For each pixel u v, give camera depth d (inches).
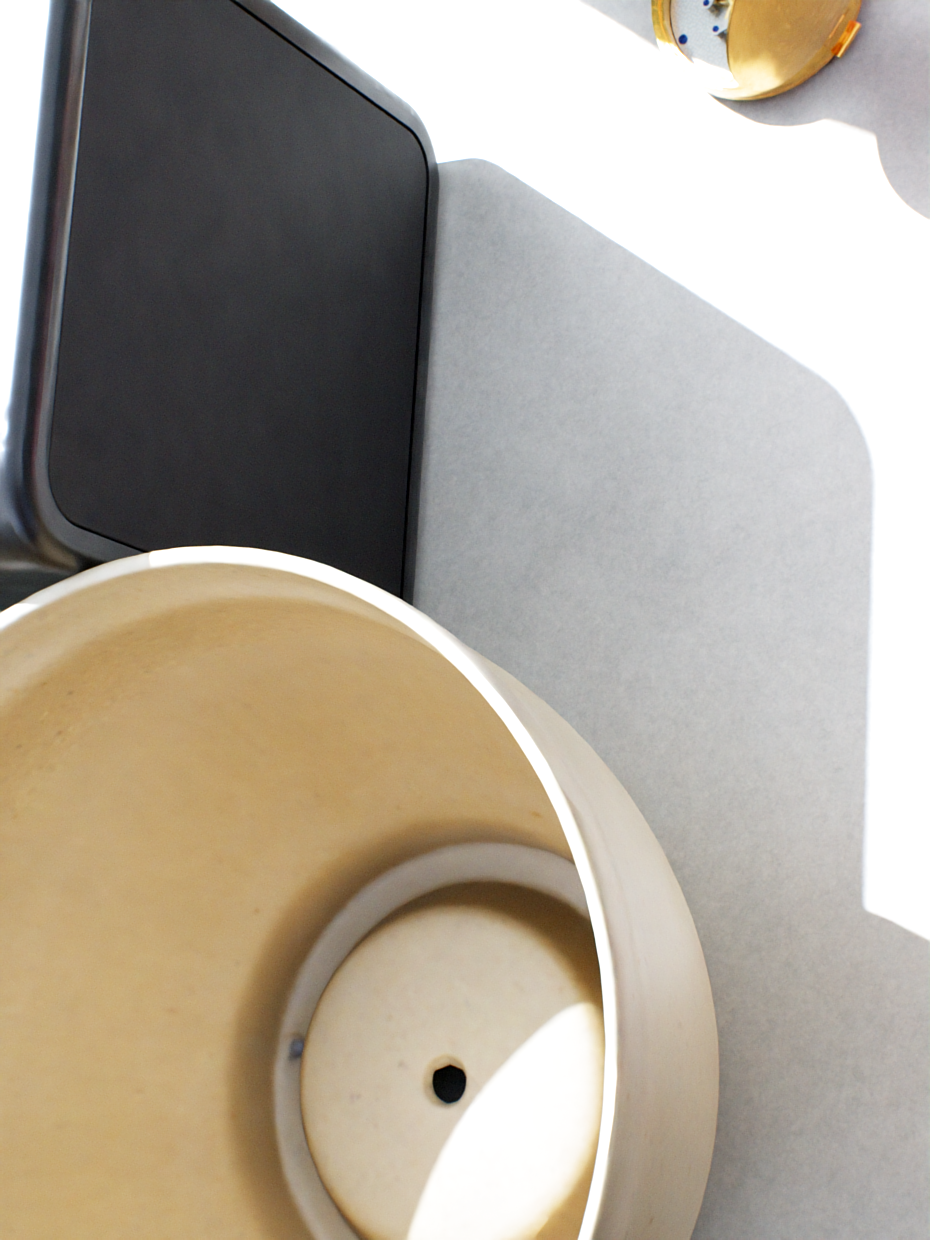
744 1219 17.50
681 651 18.63
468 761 17.94
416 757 18.16
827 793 17.84
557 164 20.04
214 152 17.59
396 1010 18.49
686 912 15.59
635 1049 13.82
